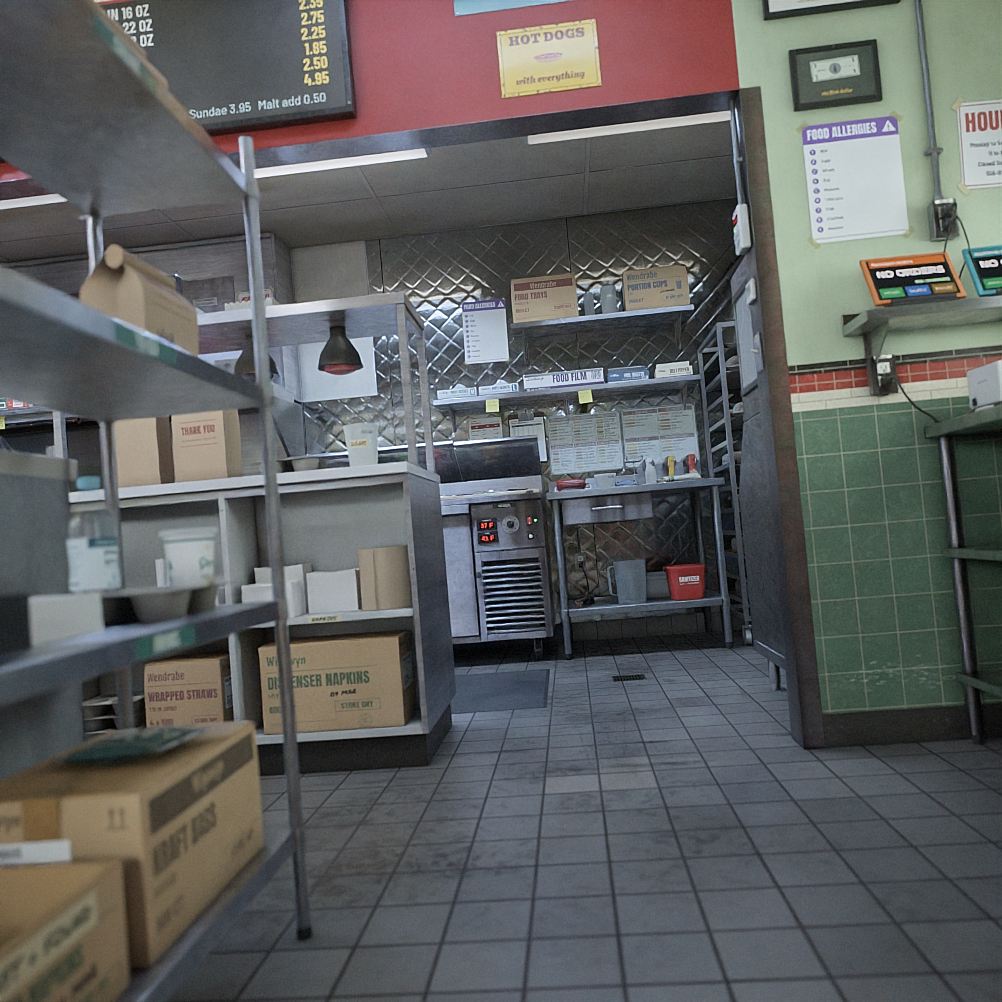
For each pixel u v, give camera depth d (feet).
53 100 3.838
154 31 8.491
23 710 4.465
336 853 6.194
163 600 4.099
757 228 8.043
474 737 9.426
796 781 6.952
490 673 13.632
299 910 4.866
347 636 8.800
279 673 4.930
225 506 8.539
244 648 8.707
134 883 3.363
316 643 8.465
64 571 4.932
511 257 17.118
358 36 8.455
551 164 14.554
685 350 16.761
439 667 9.222
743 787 6.913
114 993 3.114
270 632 9.277
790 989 3.939
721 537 14.261
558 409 16.938
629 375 16.089
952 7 7.968
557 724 9.717
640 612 16.667
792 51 8.021
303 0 8.368
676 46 8.178
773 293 8.011
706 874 5.287
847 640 7.856
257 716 8.894
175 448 8.677
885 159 7.968
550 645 16.474
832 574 7.887
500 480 15.639
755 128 8.076
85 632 3.577
